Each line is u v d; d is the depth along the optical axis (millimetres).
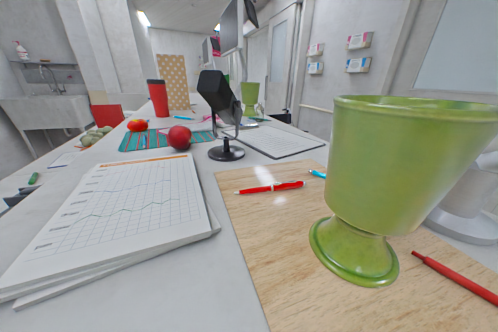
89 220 226
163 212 243
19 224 241
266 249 213
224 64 6618
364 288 175
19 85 2224
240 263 198
